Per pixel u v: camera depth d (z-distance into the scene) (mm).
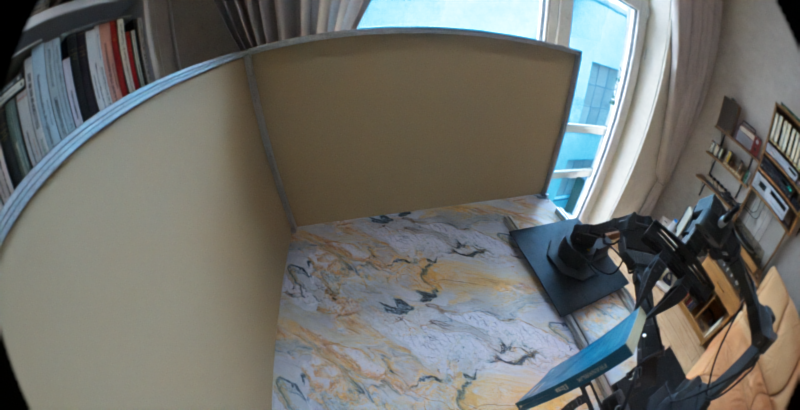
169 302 265
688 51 770
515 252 897
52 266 65
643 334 303
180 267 310
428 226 1013
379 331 679
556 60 770
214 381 315
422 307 739
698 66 828
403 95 781
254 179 672
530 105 877
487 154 984
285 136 778
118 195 185
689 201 1450
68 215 97
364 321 703
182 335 274
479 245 930
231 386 360
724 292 813
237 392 372
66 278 84
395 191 1008
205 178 416
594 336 609
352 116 791
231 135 534
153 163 260
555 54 754
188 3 514
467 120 878
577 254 733
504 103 858
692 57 789
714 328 855
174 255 299
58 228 80
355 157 884
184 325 287
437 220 1040
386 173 950
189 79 337
